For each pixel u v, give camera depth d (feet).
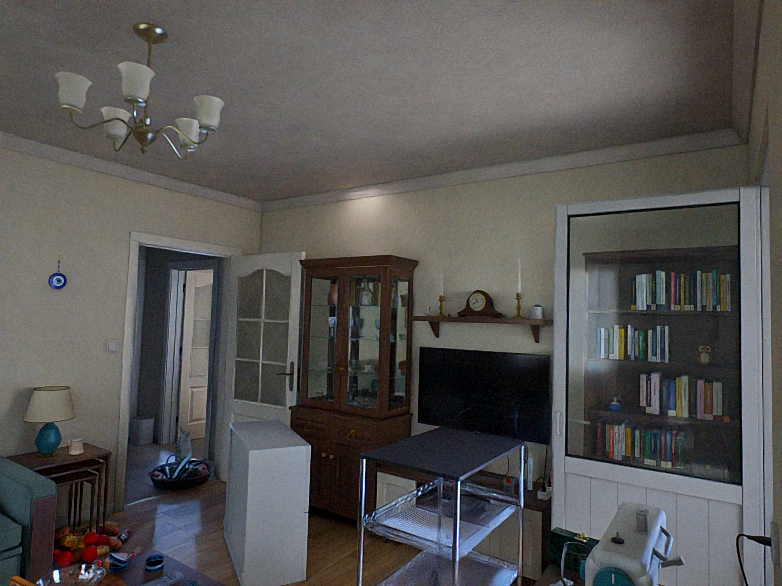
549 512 9.265
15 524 7.941
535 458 10.532
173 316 18.668
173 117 9.053
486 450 7.766
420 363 11.926
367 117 8.787
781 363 3.553
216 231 14.546
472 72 7.079
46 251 10.911
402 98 7.985
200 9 5.796
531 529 8.972
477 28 6.008
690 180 9.238
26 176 10.608
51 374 10.976
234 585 9.005
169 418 18.508
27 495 8.123
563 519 7.724
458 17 5.801
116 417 12.136
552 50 6.444
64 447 10.969
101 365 11.853
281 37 6.330
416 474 10.546
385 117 8.763
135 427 18.131
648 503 7.164
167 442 18.436
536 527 8.923
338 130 9.443
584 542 4.842
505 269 11.179
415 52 6.593
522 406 10.454
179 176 12.998
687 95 7.583
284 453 9.161
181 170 12.439
